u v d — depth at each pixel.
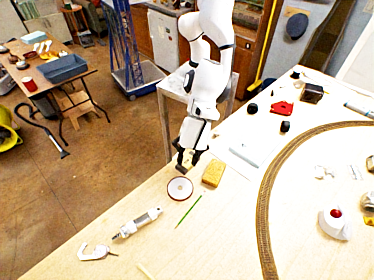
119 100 2.811
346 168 0.840
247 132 0.940
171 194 0.753
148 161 2.145
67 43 3.895
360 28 1.811
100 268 0.608
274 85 1.226
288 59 2.394
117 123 2.516
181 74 1.327
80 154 2.203
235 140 0.908
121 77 2.855
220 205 0.736
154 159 2.162
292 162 0.859
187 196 0.746
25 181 1.987
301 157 0.876
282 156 0.871
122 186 1.954
